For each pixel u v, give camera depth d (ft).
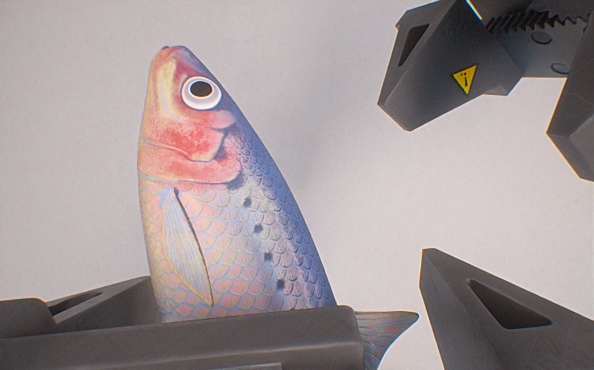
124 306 0.278
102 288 0.296
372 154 1.435
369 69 1.457
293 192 1.434
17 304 0.188
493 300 0.282
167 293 0.280
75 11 1.507
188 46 1.484
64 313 0.224
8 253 1.451
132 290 0.294
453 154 1.426
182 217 0.276
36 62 1.498
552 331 0.235
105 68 1.488
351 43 1.466
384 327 0.344
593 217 1.396
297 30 1.475
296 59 1.468
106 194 1.455
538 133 1.422
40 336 0.165
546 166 1.413
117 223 1.446
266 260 0.298
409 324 0.351
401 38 0.417
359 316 0.341
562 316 0.247
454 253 1.402
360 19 1.471
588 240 1.391
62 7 1.510
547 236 1.396
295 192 1.434
